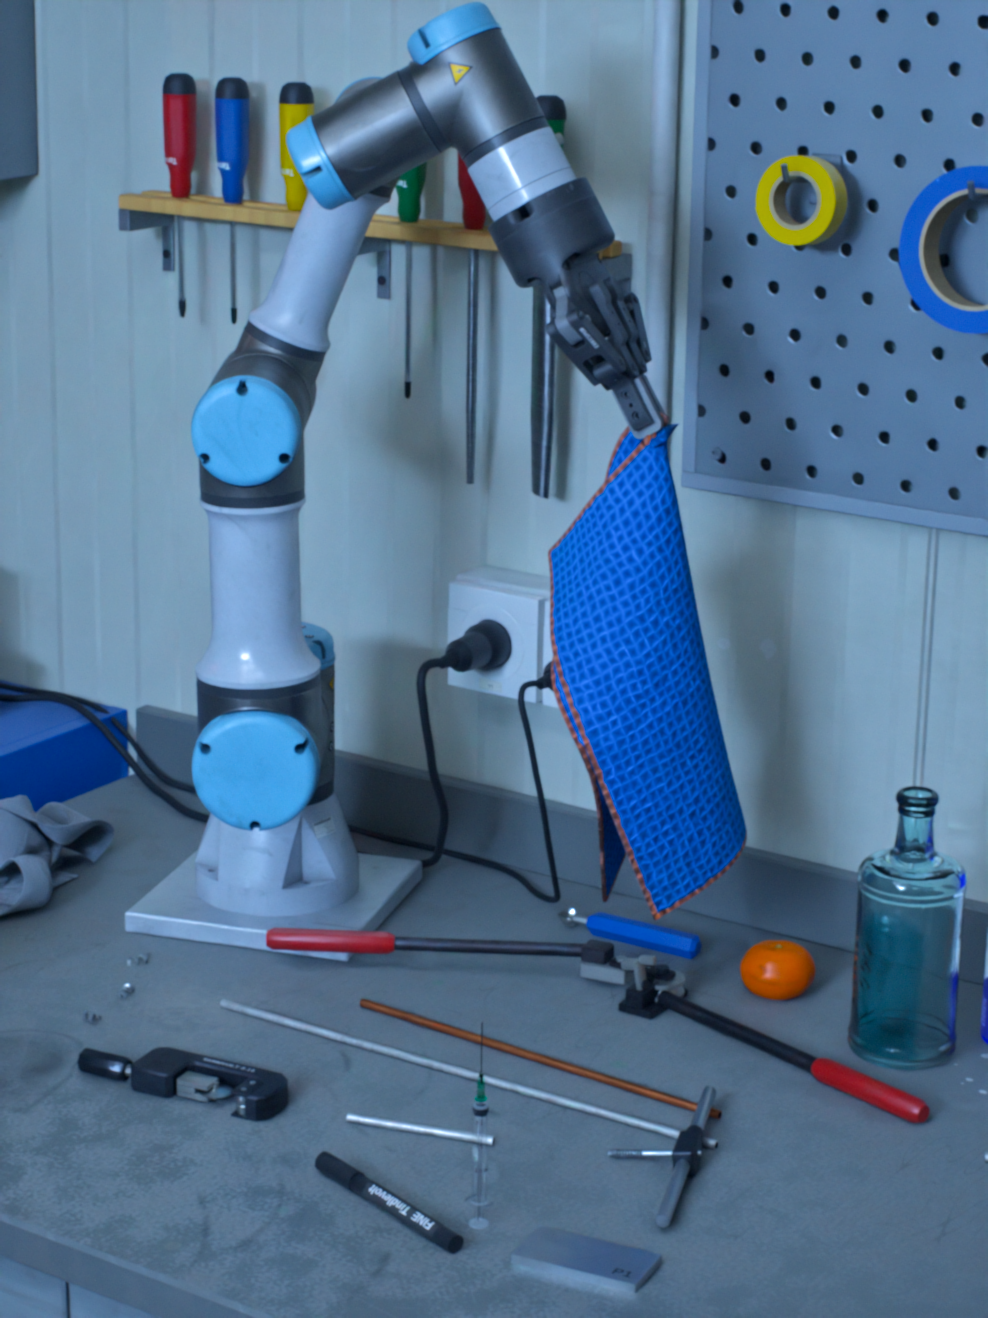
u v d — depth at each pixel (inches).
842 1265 65.30
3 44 92.71
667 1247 66.02
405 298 86.02
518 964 82.28
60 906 86.02
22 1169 69.25
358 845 91.58
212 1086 72.92
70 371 96.58
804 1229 66.97
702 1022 77.85
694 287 81.11
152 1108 72.68
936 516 78.47
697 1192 68.71
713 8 78.72
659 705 74.92
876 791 82.56
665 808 75.73
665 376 82.73
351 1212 67.44
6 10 92.55
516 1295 63.75
